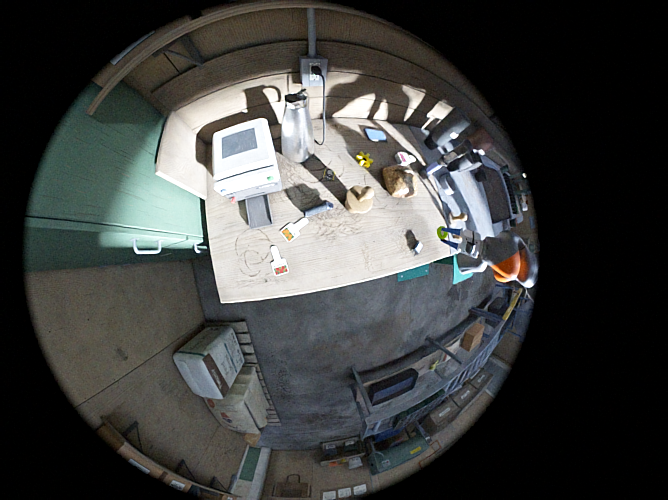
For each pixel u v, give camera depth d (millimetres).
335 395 1410
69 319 217
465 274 607
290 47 175
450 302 1214
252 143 416
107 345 419
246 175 431
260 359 1501
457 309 1188
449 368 1151
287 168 581
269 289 597
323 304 1419
